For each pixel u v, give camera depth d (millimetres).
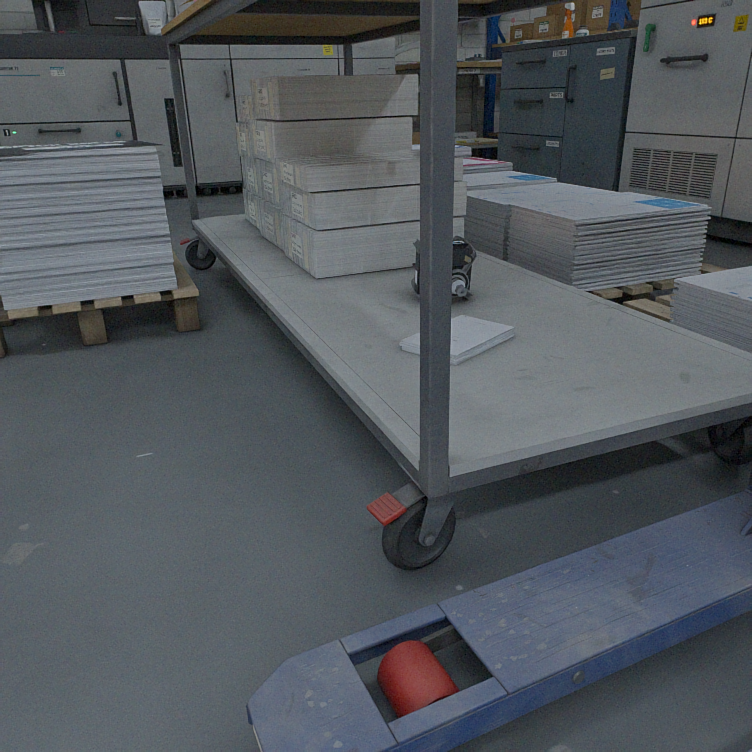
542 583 857
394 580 979
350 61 2715
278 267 1925
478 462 905
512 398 1075
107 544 1077
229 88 4530
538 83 3814
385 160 1780
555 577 867
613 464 1264
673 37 2926
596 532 1073
